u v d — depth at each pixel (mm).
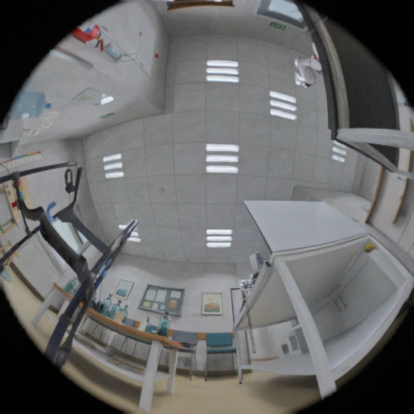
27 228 194
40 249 872
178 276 2790
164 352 1109
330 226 639
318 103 1516
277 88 1526
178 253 3122
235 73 1460
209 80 1545
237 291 1636
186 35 980
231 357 1090
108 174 2268
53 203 373
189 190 2422
